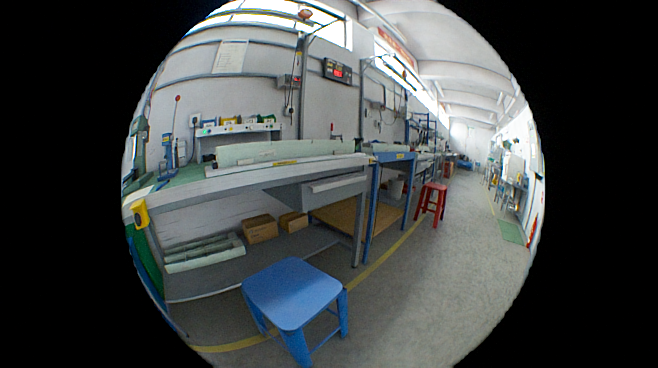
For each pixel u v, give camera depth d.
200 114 0.763
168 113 0.571
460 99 4.121
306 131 1.464
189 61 0.508
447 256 1.190
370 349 0.521
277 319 0.346
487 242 1.227
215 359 0.219
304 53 1.155
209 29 0.434
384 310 0.781
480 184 4.054
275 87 1.133
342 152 0.820
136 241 0.290
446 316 0.605
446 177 4.551
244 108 1.017
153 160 0.565
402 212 1.649
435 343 0.436
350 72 1.563
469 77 2.170
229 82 0.856
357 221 1.069
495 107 3.021
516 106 1.504
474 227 1.600
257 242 1.096
